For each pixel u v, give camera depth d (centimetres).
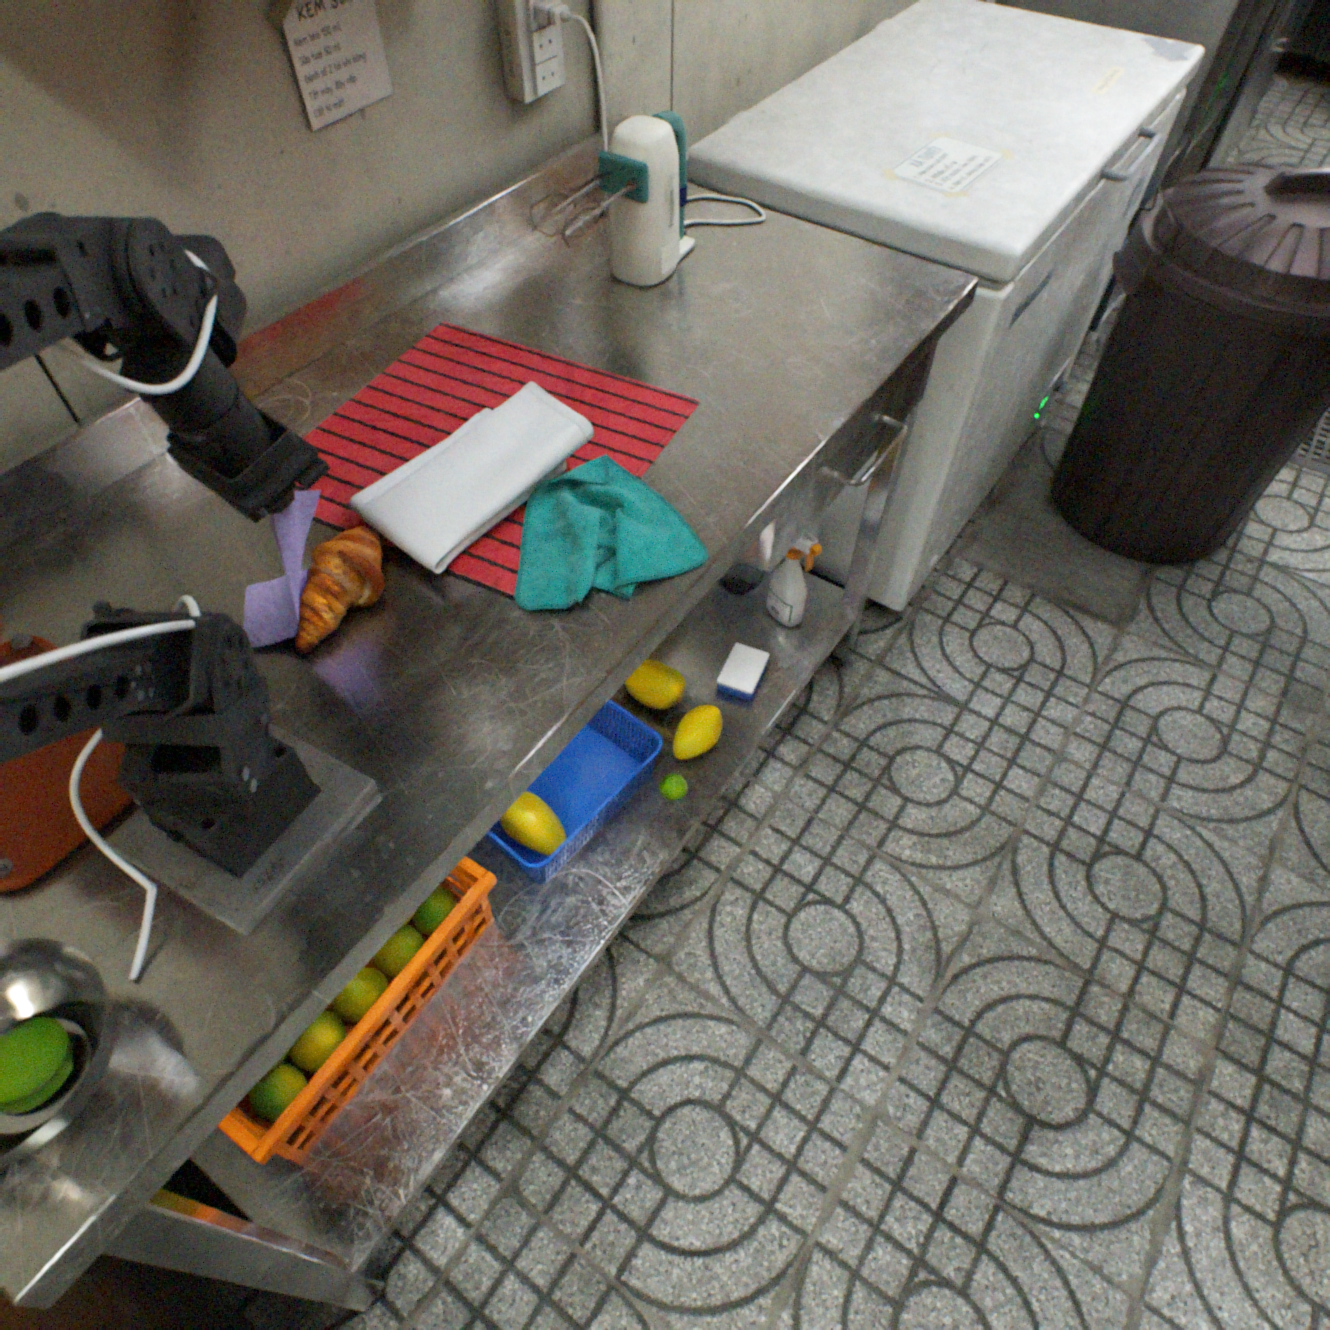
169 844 70.8
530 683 82.4
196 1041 63.0
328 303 111.0
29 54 79.3
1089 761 178.9
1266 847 167.6
